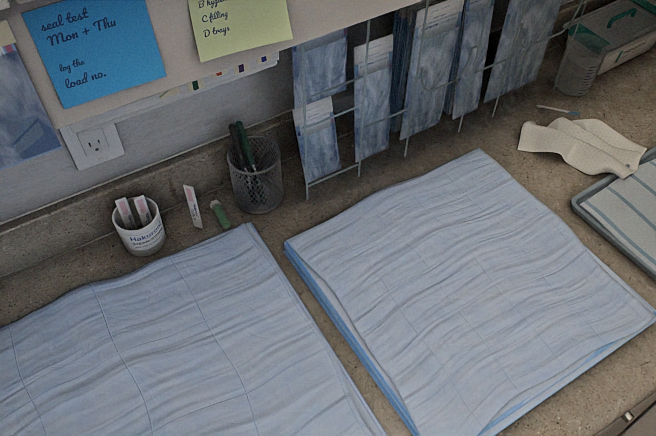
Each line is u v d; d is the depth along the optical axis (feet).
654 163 3.504
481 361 2.683
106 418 2.554
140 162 3.072
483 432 2.508
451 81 3.308
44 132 1.450
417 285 2.928
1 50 1.265
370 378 2.720
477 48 3.208
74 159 2.827
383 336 2.754
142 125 2.920
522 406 2.580
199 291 2.949
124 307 2.894
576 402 2.657
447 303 2.868
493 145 3.630
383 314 2.827
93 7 1.313
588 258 3.032
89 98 1.448
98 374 2.684
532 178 3.468
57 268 3.073
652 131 3.711
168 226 3.242
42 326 2.809
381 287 2.919
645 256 3.102
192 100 2.975
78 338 2.783
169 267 3.018
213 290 2.953
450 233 3.123
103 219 3.116
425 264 3.001
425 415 2.521
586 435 2.587
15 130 1.407
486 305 2.850
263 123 3.308
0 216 2.852
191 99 2.967
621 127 3.732
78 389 2.632
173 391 2.639
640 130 3.716
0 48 1.262
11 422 2.550
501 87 3.587
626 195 3.356
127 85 1.475
